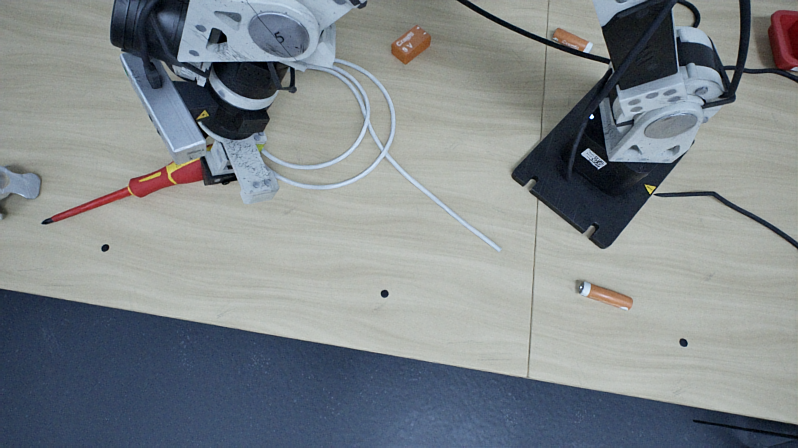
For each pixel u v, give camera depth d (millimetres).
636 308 424
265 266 436
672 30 261
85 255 439
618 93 321
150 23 280
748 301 427
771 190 468
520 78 517
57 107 499
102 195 462
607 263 439
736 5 558
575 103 505
